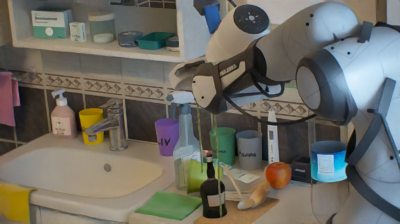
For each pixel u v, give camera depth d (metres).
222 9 2.731
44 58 3.129
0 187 2.718
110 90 3.026
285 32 1.657
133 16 2.881
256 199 2.509
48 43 2.913
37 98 3.196
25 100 3.227
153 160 2.855
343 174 2.205
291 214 2.445
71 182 3.013
